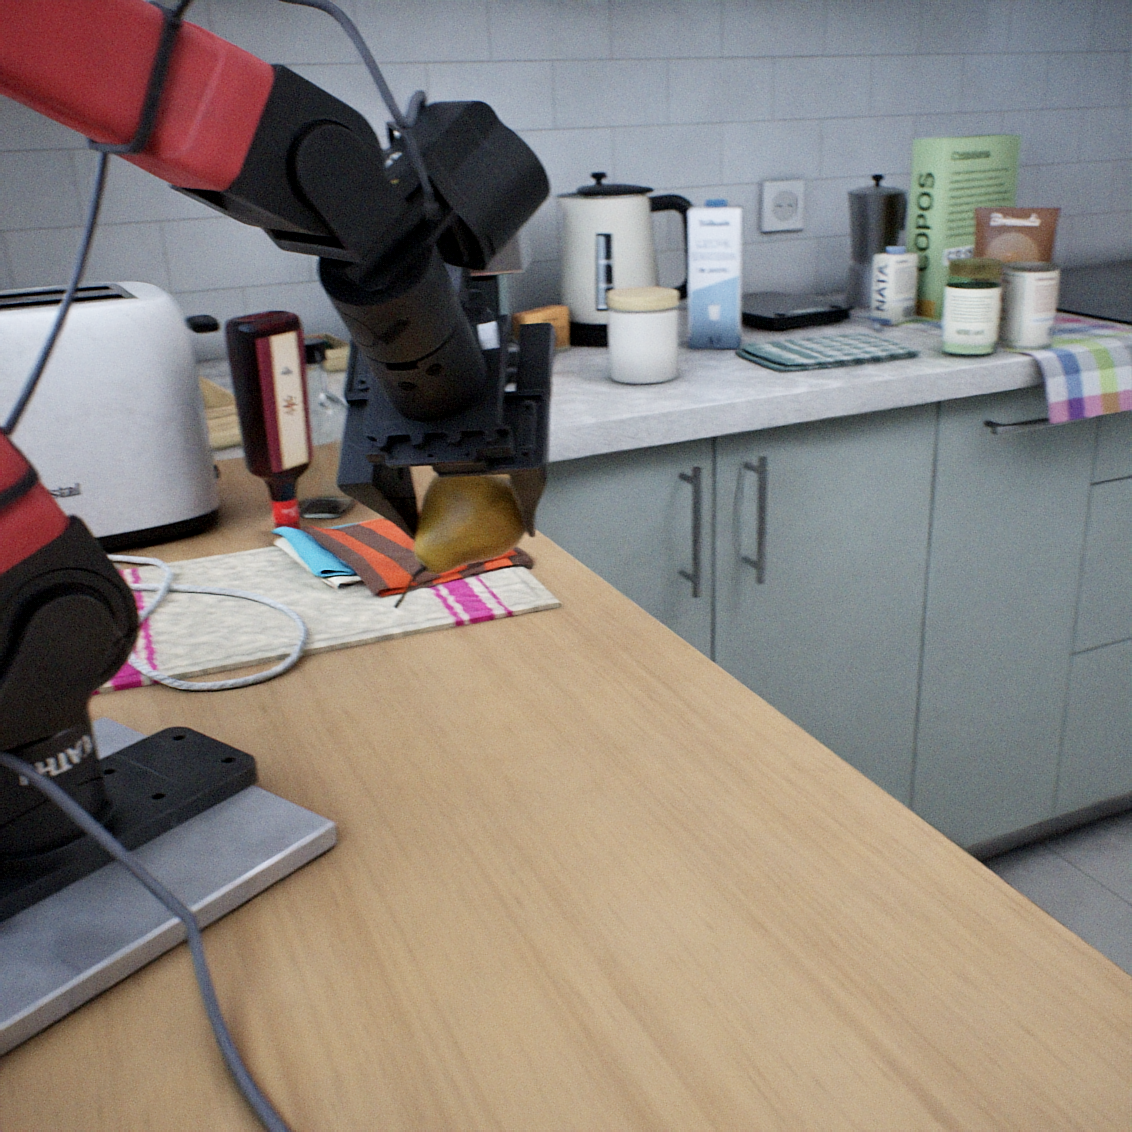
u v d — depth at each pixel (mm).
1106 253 2471
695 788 613
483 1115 420
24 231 1629
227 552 955
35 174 1615
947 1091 424
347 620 813
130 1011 473
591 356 1731
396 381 622
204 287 1748
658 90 1955
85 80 465
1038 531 1805
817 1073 433
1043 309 1671
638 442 1420
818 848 562
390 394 641
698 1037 451
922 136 2197
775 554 1606
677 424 1435
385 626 802
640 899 530
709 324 1741
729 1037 451
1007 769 1935
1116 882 2020
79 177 1638
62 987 467
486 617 815
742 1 1971
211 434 1301
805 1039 449
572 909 524
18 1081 440
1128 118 2391
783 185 2092
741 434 1527
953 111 2209
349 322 585
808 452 1580
